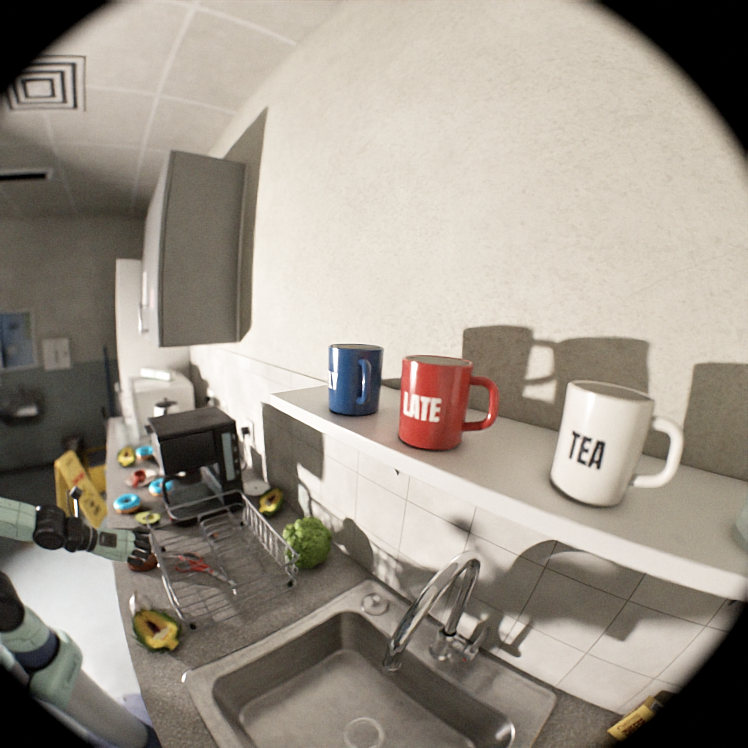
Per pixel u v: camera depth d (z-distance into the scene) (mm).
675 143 176
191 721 268
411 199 504
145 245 1436
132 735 393
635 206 245
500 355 427
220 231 1022
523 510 210
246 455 1192
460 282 461
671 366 247
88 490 1682
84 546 424
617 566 287
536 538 388
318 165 694
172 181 848
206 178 927
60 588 1054
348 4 501
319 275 737
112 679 692
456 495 258
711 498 160
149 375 1644
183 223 921
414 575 591
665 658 189
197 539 763
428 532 554
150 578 579
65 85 562
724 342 190
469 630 483
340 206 650
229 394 1333
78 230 2098
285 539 702
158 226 911
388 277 573
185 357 1914
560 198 317
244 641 468
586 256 310
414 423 313
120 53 540
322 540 699
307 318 796
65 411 2336
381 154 536
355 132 579
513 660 401
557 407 368
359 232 616
